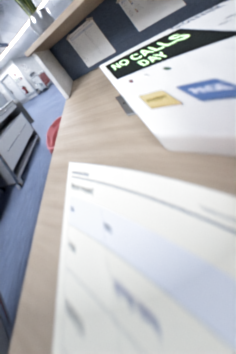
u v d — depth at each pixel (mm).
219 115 106
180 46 165
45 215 148
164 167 114
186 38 168
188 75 136
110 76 215
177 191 101
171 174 109
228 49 134
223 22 156
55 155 208
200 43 152
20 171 984
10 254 692
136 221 102
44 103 2608
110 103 227
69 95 413
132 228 101
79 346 92
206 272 82
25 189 912
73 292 103
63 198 146
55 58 565
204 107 113
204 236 87
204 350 75
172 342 78
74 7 273
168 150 121
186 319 79
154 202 103
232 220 87
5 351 357
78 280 104
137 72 180
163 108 128
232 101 108
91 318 94
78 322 96
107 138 167
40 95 3917
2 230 816
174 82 139
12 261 666
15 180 924
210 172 102
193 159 110
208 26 163
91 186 134
